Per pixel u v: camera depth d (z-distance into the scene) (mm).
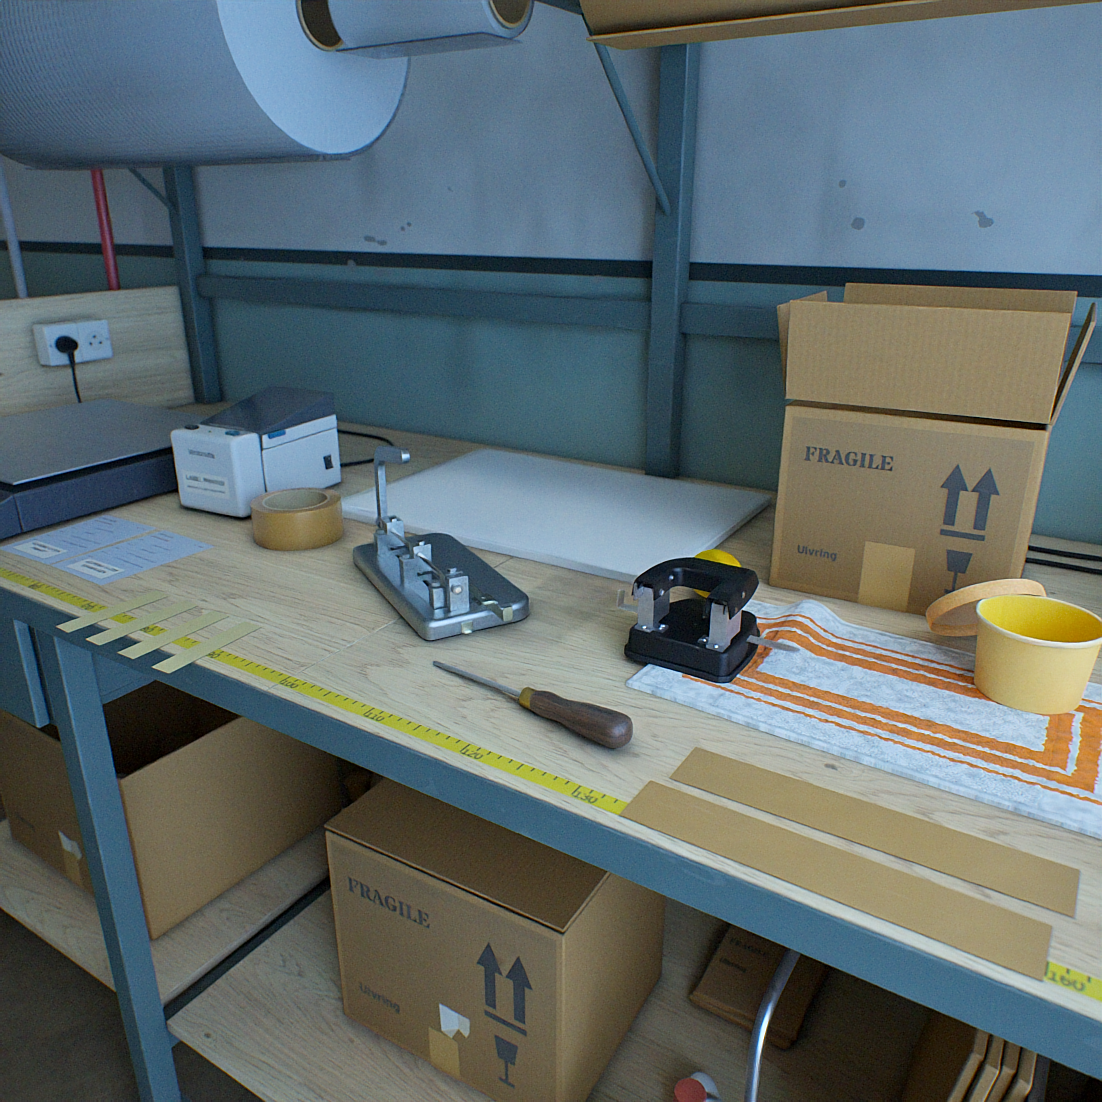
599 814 623
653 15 857
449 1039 1180
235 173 1734
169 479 1314
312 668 821
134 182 1900
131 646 861
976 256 1100
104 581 1012
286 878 1560
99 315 1715
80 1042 1452
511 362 1516
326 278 1686
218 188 1771
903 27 1070
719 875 570
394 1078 1202
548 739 711
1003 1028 494
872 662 820
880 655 833
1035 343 785
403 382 1659
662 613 833
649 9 853
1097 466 1096
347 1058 1230
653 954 1308
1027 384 803
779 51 1151
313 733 761
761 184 1212
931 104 1078
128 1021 1258
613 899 1124
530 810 646
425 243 1540
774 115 1177
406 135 1496
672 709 753
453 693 778
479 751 695
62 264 2124
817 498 938
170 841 1416
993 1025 497
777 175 1197
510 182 1417
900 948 514
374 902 1174
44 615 962
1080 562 1058
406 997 1202
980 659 762
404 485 1312
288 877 1562
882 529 915
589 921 1068
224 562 1066
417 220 1535
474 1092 1182
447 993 1153
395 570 1000
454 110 1433
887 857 582
